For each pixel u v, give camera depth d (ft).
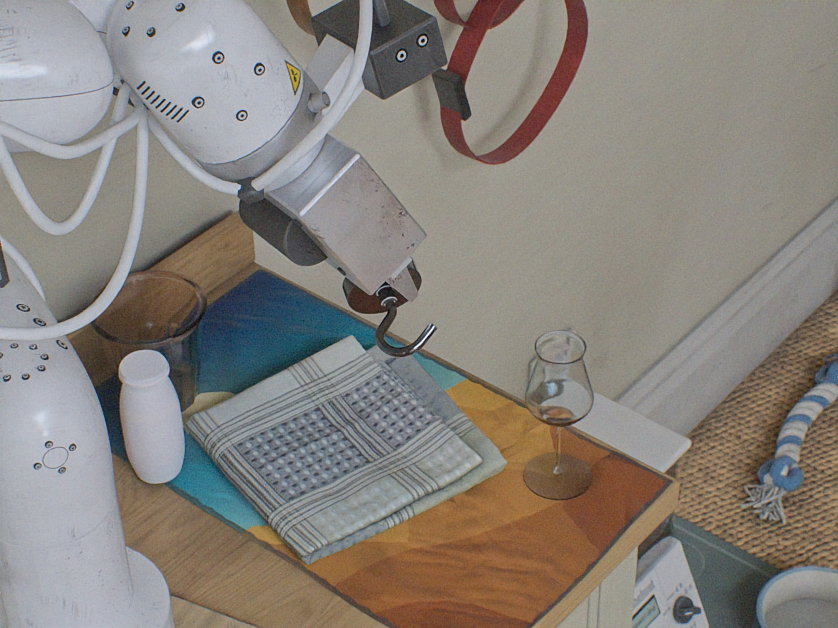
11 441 3.315
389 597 4.171
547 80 6.286
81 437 3.370
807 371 8.749
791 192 8.429
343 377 4.653
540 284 6.838
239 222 5.047
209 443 4.487
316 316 4.972
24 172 4.478
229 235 5.027
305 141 3.136
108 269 4.867
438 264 6.198
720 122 7.522
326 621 4.122
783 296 8.689
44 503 3.410
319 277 5.666
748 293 8.409
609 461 4.497
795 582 7.443
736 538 7.901
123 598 3.702
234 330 4.932
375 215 3.322
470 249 6.328
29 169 4.487
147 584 3.843
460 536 4.316
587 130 6.653
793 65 7.877
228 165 3.217
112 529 3.585
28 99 2.904
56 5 2.970
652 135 7.081
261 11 4.944
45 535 3.465
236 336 4.912
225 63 3.068
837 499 8.074
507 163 6.295
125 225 4.851
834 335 8.954
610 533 4.315
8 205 4.479
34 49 2.897
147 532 4.350
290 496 4.339
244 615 4.140
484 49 5.894
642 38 6.706
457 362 6.572
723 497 8.097
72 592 3.576
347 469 4.416
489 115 6.078
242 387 4.749
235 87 3.096
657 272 7.617
